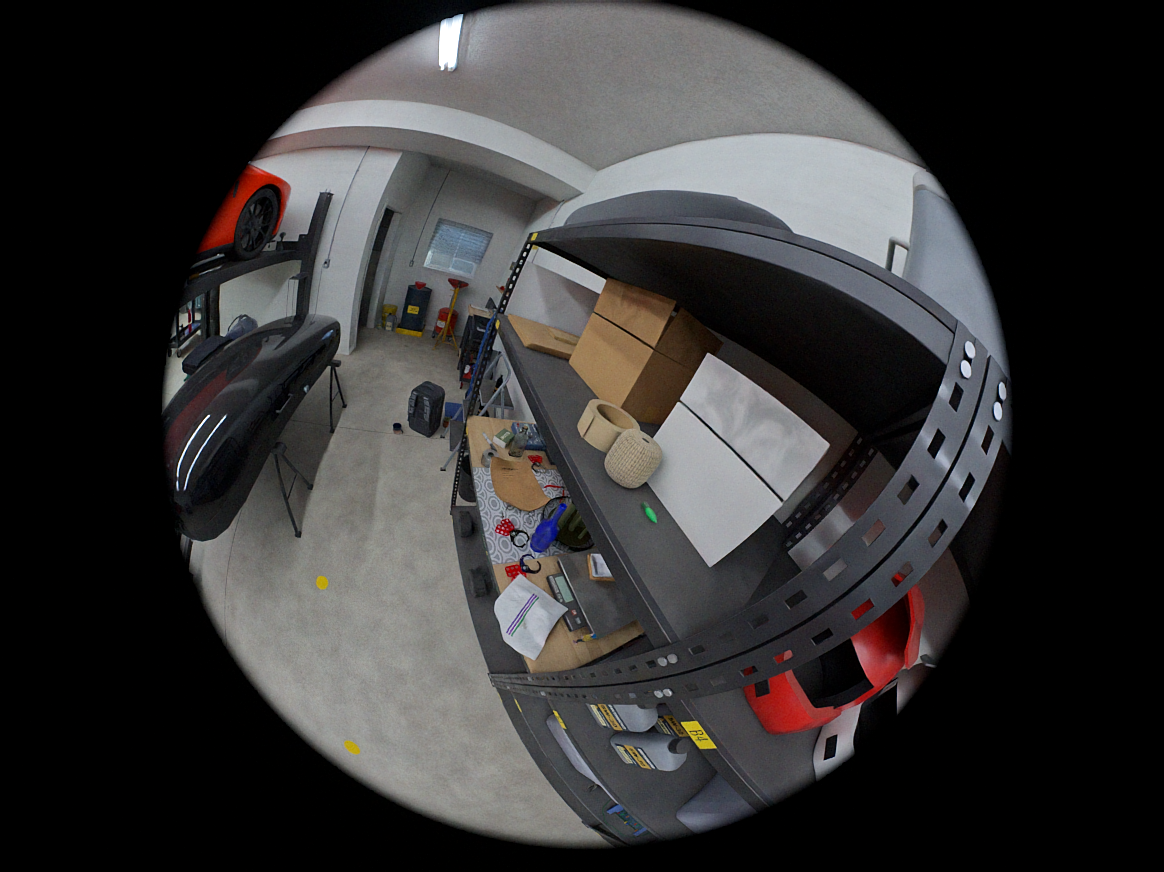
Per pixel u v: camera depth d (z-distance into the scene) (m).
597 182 1.669
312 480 1.026
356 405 1.796
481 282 3.983
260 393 0.434
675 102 0.499
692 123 0.627
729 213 0.252
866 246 0.288
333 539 0.886
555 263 2.060
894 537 0.061
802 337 0.316
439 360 3.298
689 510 0.335
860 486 0.366
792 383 0.565
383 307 3.102
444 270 3.546
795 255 0.133
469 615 1.065
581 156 1.496
